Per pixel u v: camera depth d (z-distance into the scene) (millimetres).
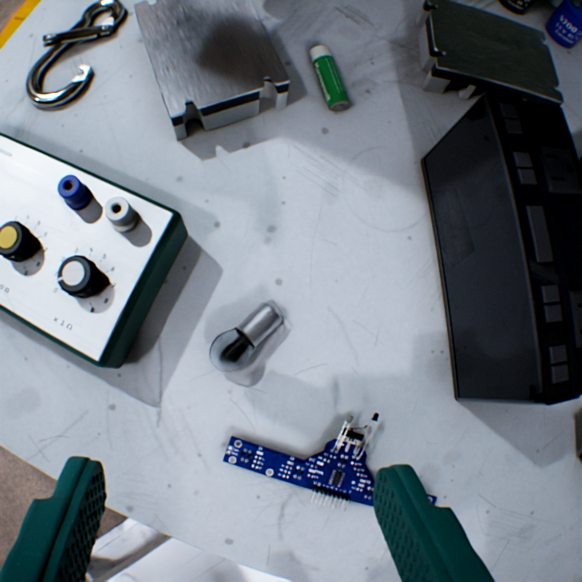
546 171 222
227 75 273
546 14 356
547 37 349
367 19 328
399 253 299
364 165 306
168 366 275
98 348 230
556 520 280
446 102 321
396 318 292
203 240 289
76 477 126
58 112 294
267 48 278
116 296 235
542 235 208
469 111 241
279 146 303
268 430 275
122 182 290
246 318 271
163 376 274
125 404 269
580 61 349
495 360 240
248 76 274
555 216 222
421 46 321
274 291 288
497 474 282
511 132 217
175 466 266
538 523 279
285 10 323
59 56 302
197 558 407
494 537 275
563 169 223
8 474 970
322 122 309
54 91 297
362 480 268
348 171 304
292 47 317
